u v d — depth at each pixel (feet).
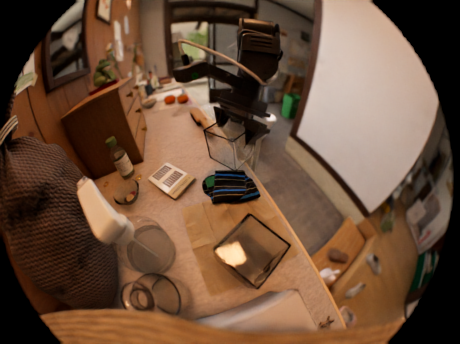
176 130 1.657
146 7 2.803
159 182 1.072
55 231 0.227
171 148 1.410
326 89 3.167
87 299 0.244
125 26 1.690
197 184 1.105
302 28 6.223
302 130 4.890
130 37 2.467
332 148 3.836
